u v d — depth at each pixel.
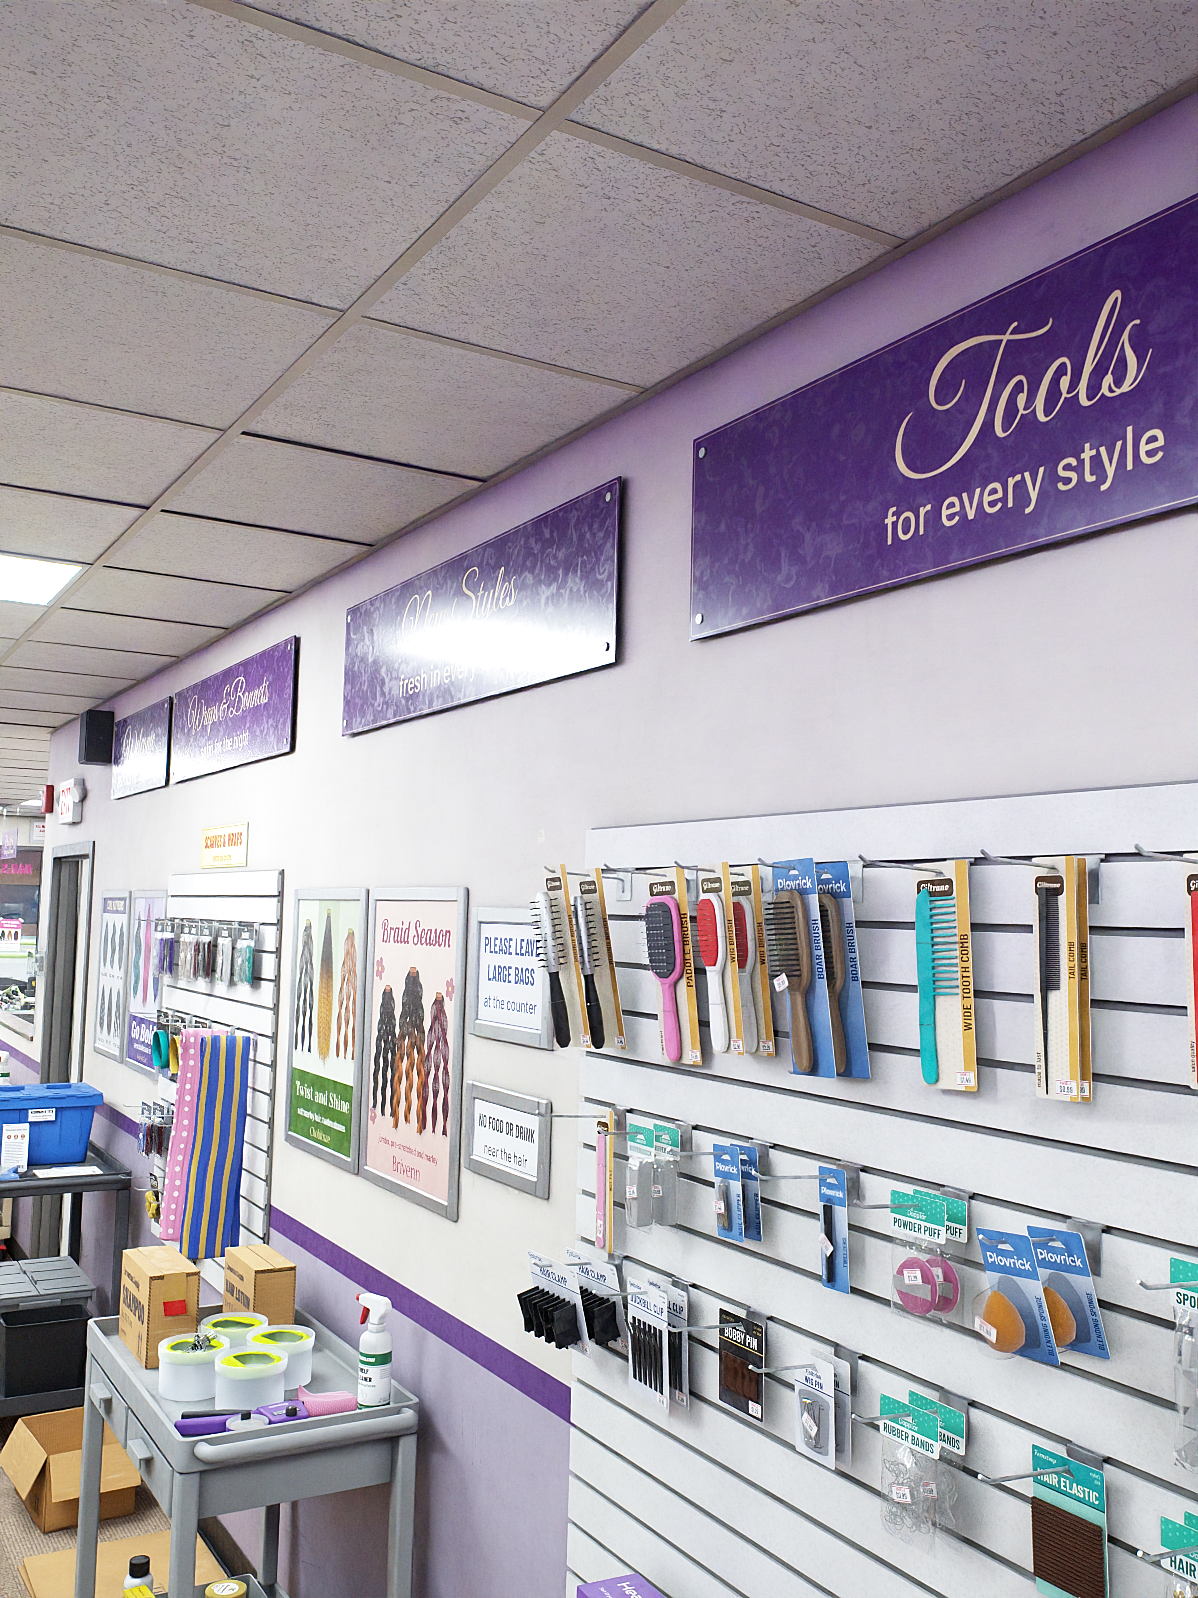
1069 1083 1.432
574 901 2.230
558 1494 2.378
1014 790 1.603
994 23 1.355
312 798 3.681
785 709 1.977
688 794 2.173
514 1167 2.574
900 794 1.765
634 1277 2.184
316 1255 3.444
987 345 1.660
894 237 1.778
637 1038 2.219
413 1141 2.971
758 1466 1.893
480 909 2.748
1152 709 1.449
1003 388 1.633
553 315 2.041
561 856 2.508
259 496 2.991
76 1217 5.567
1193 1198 1.351
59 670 5.288
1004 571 1.637
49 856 7.050
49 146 1.619
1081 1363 1.452
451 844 2.914
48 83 1.494
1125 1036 1.430
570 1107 2.424
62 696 5.966
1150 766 1.447
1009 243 1.663
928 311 1.776
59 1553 3.924
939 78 1.445
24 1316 4.923
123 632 4.514
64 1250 6.767
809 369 1.978
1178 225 1.438
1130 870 1.437
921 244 1.791
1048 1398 1.485
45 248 1.871
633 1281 2.078
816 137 1.560
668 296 1.969
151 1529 4.129
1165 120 1.481
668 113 1.521
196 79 1.479
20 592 3.963
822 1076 1.725
